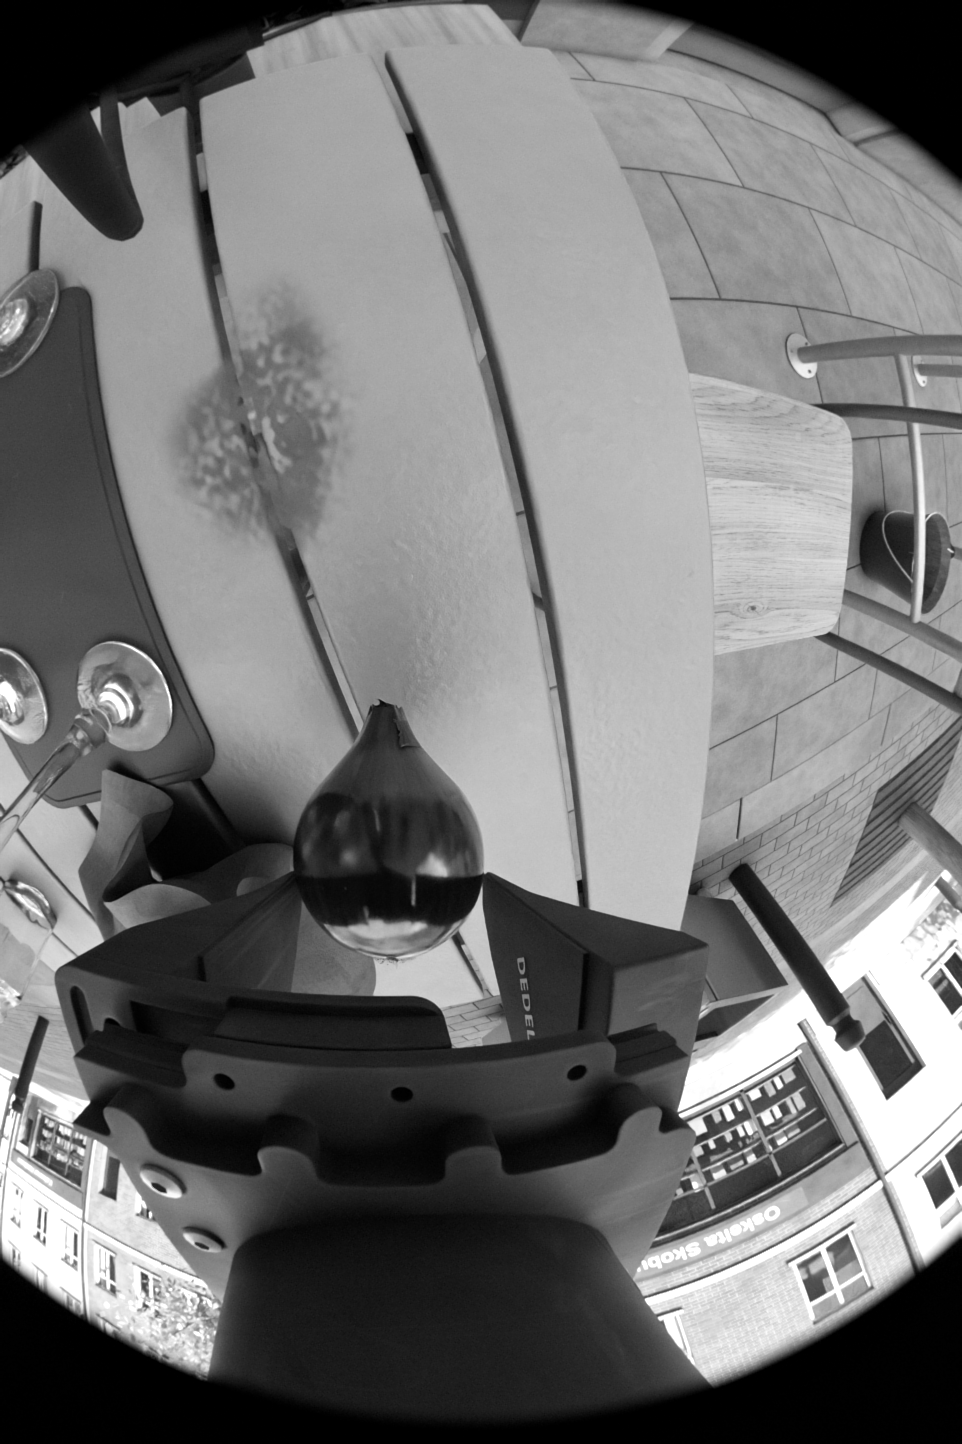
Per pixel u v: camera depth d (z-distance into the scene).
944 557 0.766
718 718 1.144
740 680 1.095
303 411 0.120
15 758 0.154
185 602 0.143
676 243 0.531
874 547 0.881
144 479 0.118
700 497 0.153
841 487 0.412
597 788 0.215
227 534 0.135
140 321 0.087
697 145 0.335
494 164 0.076
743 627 0.491
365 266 0.097
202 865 0.203
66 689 0.144
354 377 0.117
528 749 0.197
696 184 0.422
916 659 1.226
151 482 0.119
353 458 0.131
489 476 0.141
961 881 1.301
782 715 1.191
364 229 0.088
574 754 0.204
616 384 0.129
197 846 0.196
